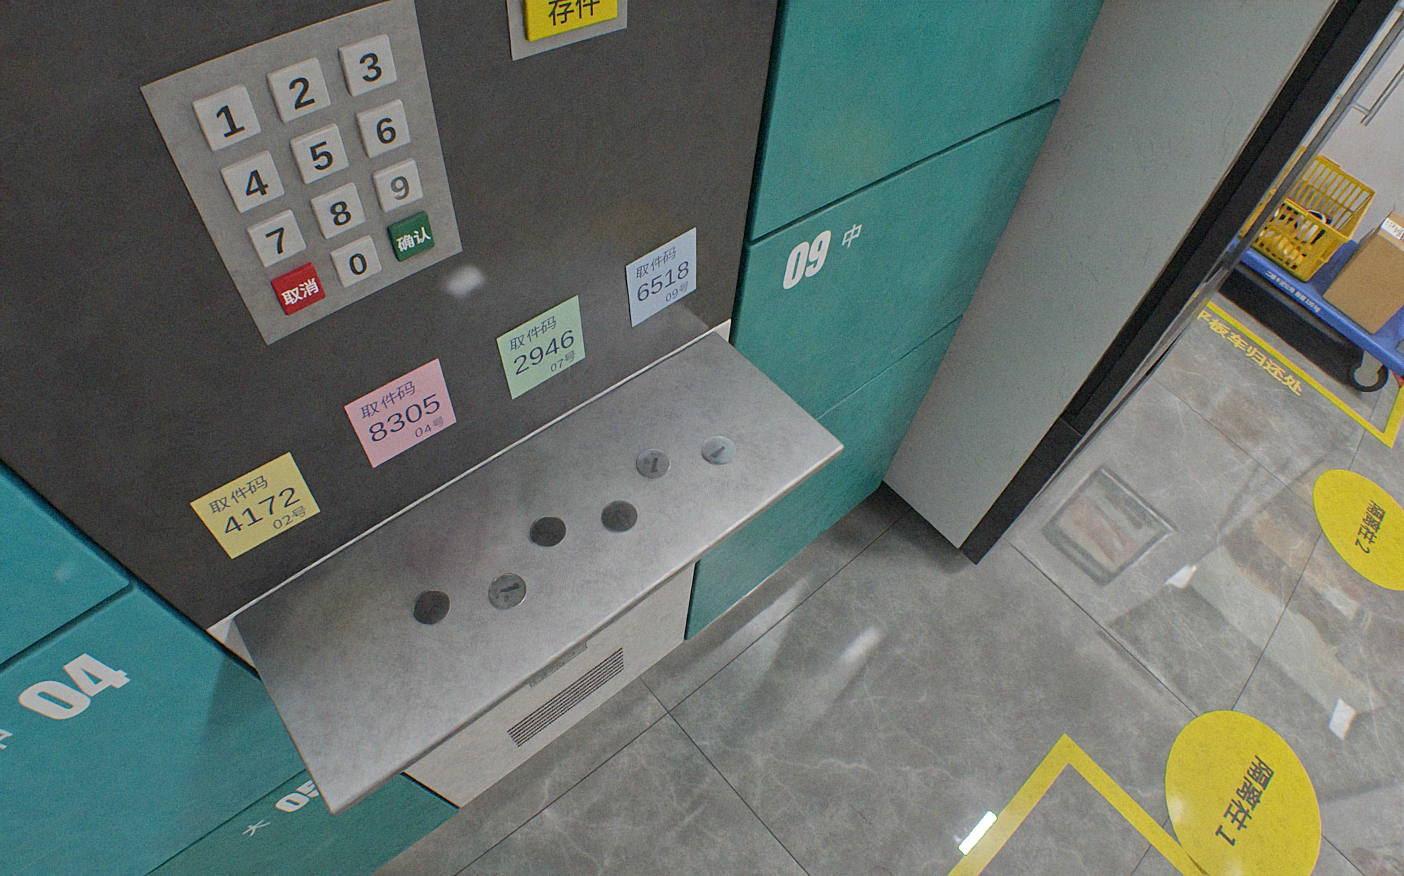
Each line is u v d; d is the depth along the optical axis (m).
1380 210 1.991
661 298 0.513
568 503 0.488
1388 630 1.417
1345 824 1.152
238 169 0.251
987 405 1.180
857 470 1.228
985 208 0.819
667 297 0.517
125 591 0.343
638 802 1.157
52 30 0.178
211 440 0.328
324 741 0.380
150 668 0.387
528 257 0.401
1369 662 1.366
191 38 0.210
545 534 0.471
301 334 0.328
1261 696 1.314
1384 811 1.165
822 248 0.616
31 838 0.396
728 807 1.161
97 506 0.300
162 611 0.368
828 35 0.430
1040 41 0.625
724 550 1.015
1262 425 1.782
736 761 1.209
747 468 0.515
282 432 0.358
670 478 0.506
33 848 0.403
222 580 0.393
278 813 0.630
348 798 0.363
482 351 0.427
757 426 0.538
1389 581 1.499
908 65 0.512
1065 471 1.542
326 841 0.760
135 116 0.213
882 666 1.329
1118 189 0.815
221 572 0.389
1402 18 0.836
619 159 0.396
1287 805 1.176
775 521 1.092
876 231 0.665
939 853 1.128
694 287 0.532
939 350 1.083
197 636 0.402
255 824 0.612
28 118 0.188
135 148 0.220
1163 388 1.831
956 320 1.042
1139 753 1.240
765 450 0.526
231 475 0.351
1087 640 1.380
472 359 0.425
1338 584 1.488
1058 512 1.564
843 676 1.314
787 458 0.523
